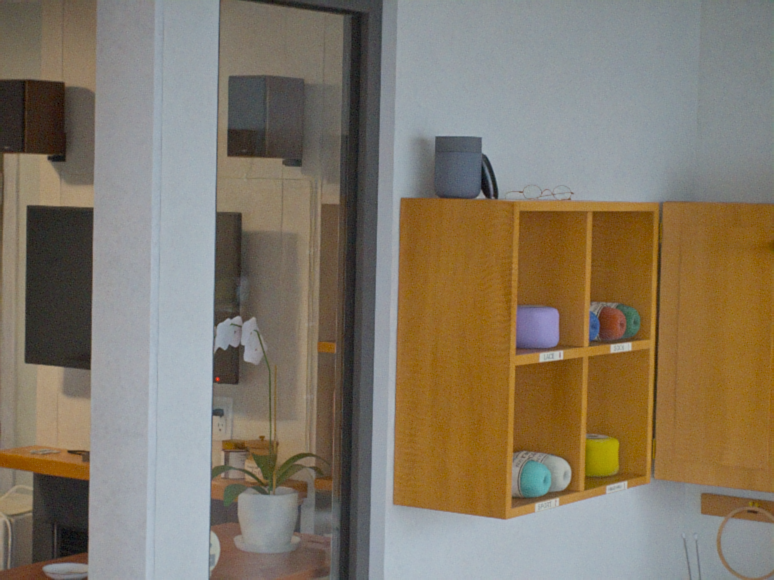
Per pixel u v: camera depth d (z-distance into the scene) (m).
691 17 4.411
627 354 3.816
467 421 3.394
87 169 5.148
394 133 3.438
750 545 4.423
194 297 3.003
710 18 4.436
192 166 2.983
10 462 5.111
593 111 4.047
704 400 4.178
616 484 3.695
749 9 4.380
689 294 4.189
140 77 2.914
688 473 4.208
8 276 5.739
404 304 3.462
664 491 4.423
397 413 3.478
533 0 3.817
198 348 3.017
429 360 3.435
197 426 3.025
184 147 2.965
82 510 5.184
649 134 4.267
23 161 5.703
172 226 2.951
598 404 3.857
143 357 2.929
